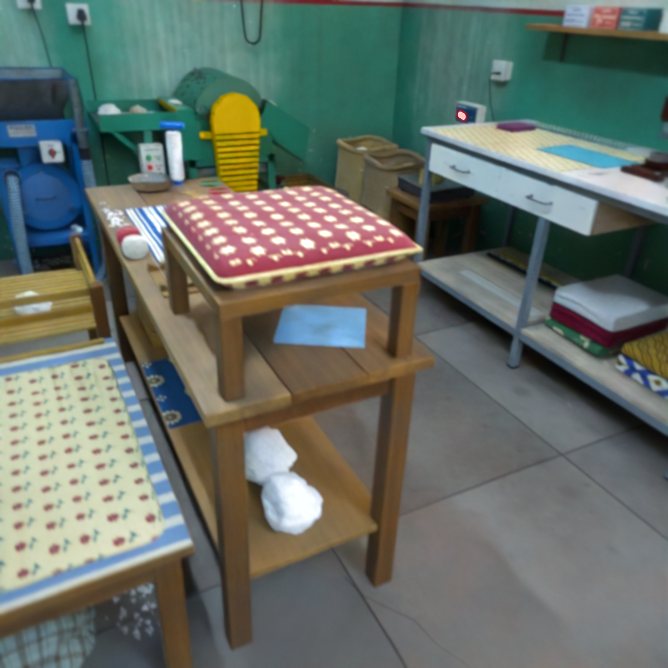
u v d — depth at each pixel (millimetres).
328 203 1267
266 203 1249
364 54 3817
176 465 1996
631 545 1774
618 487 1981
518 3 2978
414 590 1610
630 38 2502
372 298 3145
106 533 1208
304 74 3700
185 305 1388
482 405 2348
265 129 3193
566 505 1901
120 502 1281
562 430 2231
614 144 2556
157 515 1254
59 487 1313
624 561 1723
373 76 3911
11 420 1507
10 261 3391
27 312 1968
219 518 1261
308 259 1060
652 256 2595
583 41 2696
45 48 3024
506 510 1872
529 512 1869
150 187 2167
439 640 1491
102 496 1294
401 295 1184
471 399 2381
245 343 1287
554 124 2918
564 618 1558
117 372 1711
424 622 1531
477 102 3356
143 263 1640
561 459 2090
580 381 2523
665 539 1800
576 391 2457
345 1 3617
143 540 1197
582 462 2081
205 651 1446
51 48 3064
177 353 1243
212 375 1176
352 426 2205
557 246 3044
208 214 1181
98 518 1241
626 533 1813
